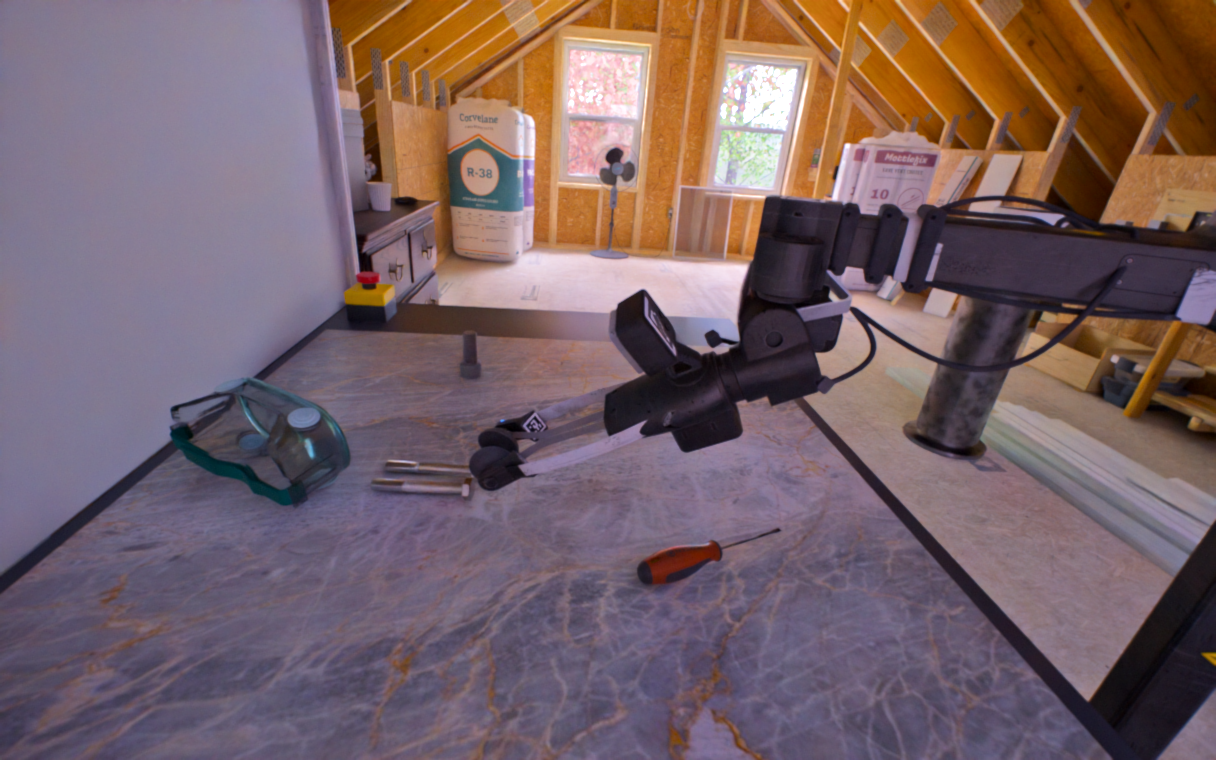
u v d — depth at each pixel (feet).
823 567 1.518
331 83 2.934
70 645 1.142
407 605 1.298
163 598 1.268
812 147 18.320
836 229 1.210
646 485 1.824
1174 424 8.729
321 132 2.963
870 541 1.636
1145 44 9.356
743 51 16.633
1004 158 12.900
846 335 11.926
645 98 17.247
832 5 15.628
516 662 1.178
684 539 1.586
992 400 6.966
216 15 2.035
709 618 1.325
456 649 1.197
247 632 1.200
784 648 1.260
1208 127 9.979
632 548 1.535
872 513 1.767
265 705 1.054
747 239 19.559
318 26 2.826
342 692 1.089
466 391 2.388
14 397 1.322
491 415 2.201
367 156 6.272
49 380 1.413
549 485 1.786
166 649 1.149
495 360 2.737
